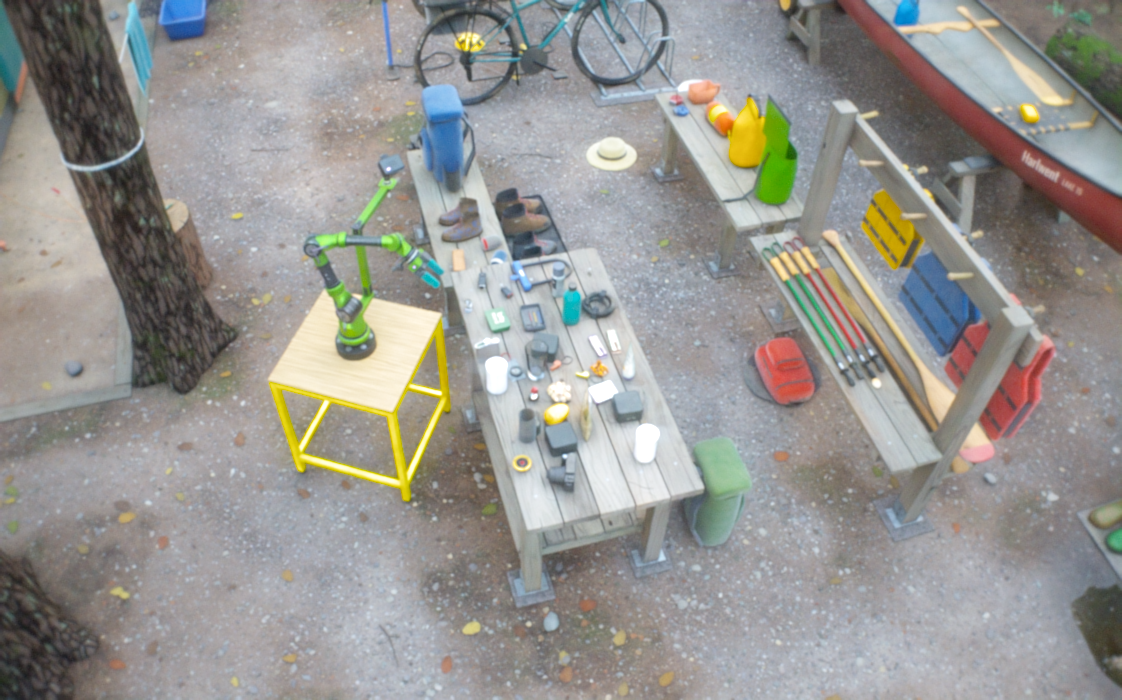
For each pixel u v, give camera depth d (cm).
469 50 576.1
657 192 555.1
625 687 351.4
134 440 420.2
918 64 538.5
